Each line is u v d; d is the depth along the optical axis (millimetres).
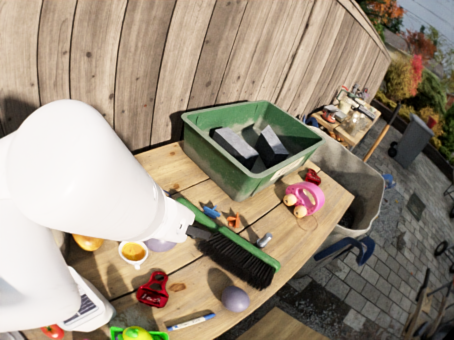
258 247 548
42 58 362
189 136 731
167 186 665
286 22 858
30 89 386
